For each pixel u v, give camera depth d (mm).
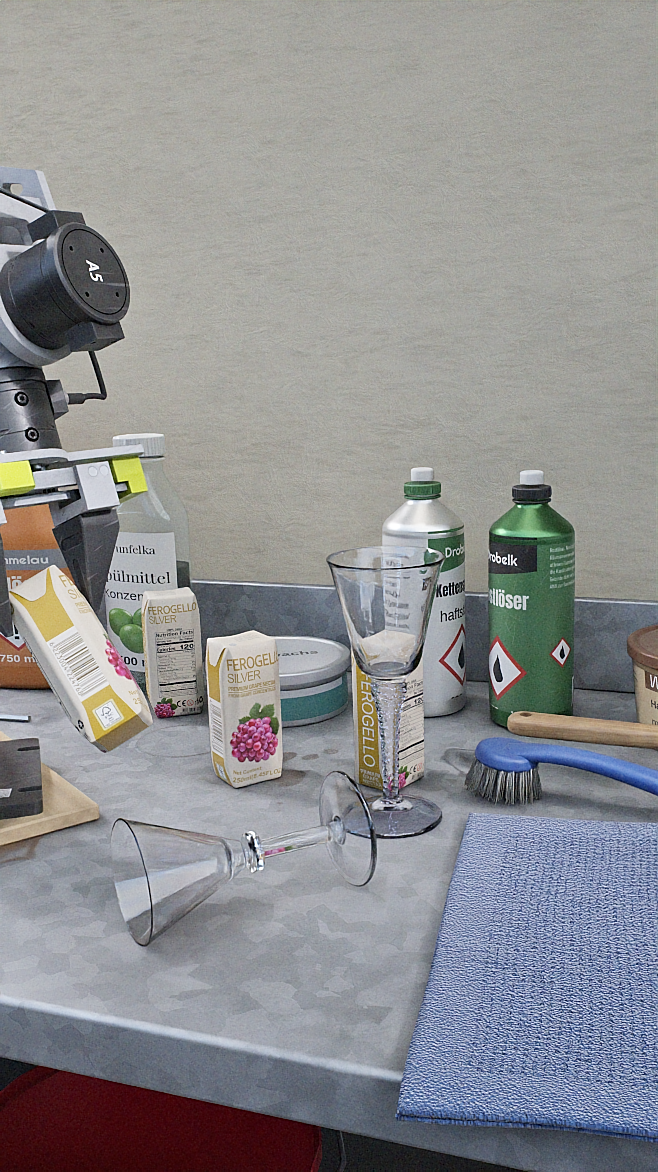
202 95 1027
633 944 589
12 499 666
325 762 862
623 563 986
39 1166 988
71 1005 560
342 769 847
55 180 1093
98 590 700
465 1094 479
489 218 964
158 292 1081
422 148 971
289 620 1093
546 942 594
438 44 950
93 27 1048
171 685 963
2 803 753
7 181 690
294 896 660
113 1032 549
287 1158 976
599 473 977
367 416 1036
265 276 1042
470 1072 492
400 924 626
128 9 1033
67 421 1143
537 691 901
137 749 902
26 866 709
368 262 1007
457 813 765
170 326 1084
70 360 1127
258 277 1044
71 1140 1010
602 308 949
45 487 670
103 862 711
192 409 1094
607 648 995
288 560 1092
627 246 932
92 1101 1019
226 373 1074
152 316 1088
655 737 796
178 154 1046
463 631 953
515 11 924
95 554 696
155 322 1088
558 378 972
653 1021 525
